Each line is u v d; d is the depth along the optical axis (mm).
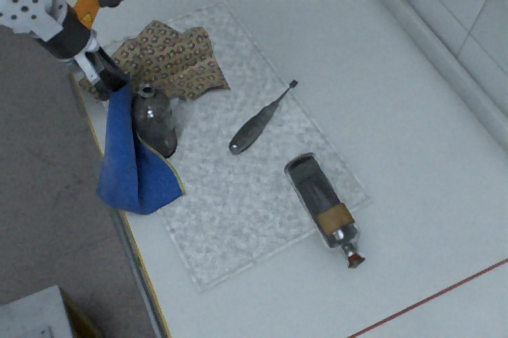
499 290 770
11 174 1869
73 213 1797
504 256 797
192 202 828
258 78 957
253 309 749
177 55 920
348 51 1000
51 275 1685
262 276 774
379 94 949
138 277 976
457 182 860
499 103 887
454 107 938
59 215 1792
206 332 732
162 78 944
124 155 763
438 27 962
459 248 802
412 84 962
